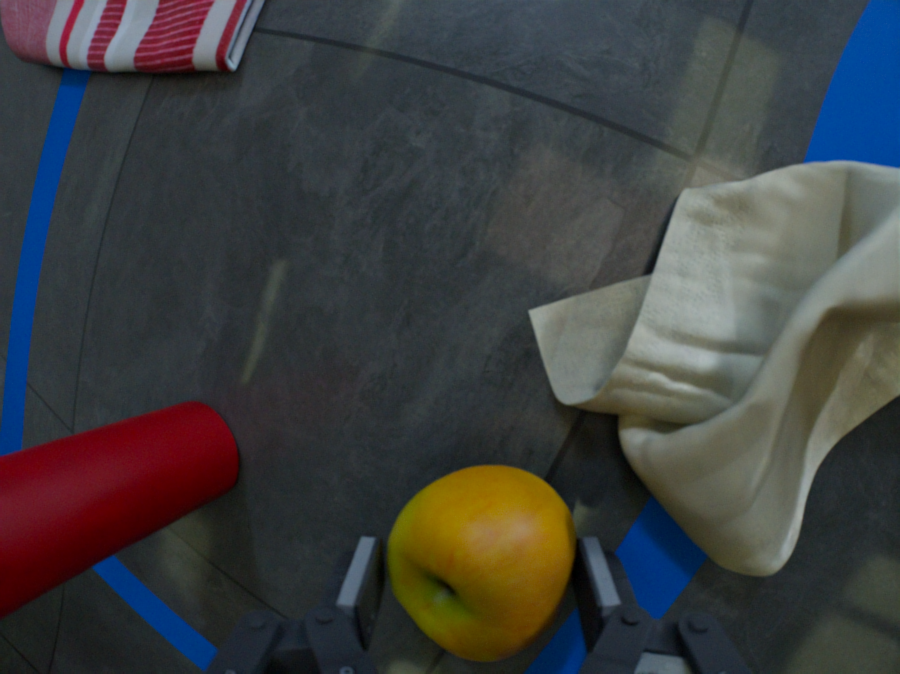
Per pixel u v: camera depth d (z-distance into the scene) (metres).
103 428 0.176
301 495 0.223
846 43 0.140
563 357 0.179
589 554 0.141
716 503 0.133
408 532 0.143
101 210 0.254
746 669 0.086
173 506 0.185
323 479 0.219
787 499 0.135
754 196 0.149
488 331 0.191
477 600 0.128
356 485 0.214
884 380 0.145
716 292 0.153
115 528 0.151
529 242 0.184
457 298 0.193
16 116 0.284
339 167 0.204
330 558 0.222
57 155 0.269
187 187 0.230
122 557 0.280
